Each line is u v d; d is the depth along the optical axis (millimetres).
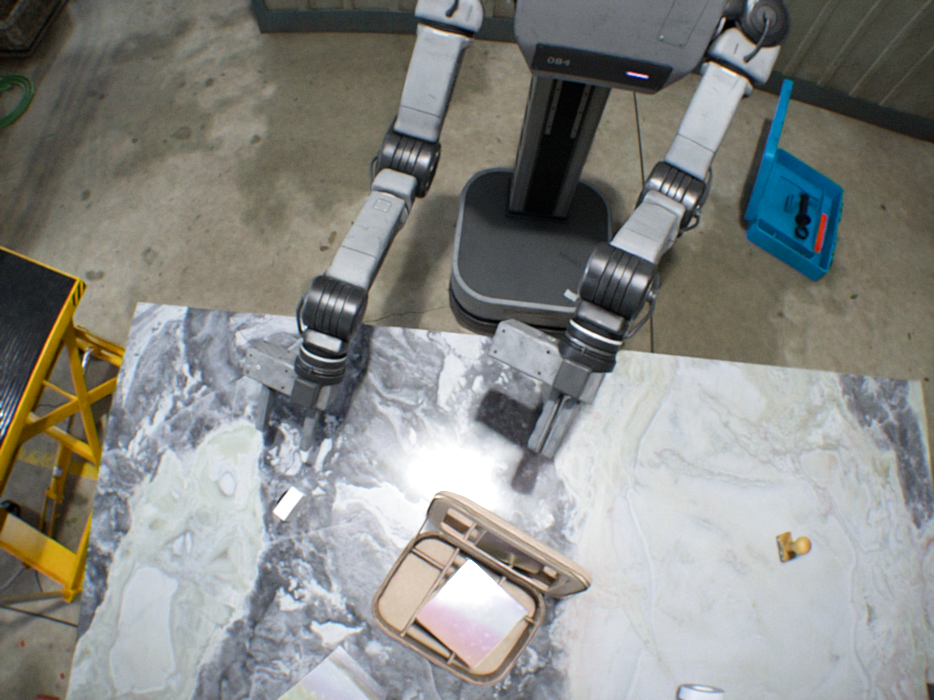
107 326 1683
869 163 2123
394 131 862
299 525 835
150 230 1812
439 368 932
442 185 1916
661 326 1779
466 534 722
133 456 850
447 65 777
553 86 1108
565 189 1451
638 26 719
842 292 1872
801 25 1821
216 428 877
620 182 1963
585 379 595
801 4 1729
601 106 1147
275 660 758
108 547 794
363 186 1901
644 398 932
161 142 1947
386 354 936
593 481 881
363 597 803
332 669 673
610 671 778
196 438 869
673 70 788
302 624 782
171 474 846
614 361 621
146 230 1811
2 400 952
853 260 1926
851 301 1861
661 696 763
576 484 879
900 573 834
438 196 1900
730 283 1849
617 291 580
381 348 939
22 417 965
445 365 935
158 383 896
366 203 801
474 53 2153
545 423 650
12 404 952
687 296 1822
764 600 819
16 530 1331
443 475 874
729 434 917
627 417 919
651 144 2036
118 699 707
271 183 1892
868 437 924
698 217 817
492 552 724
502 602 678
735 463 900
